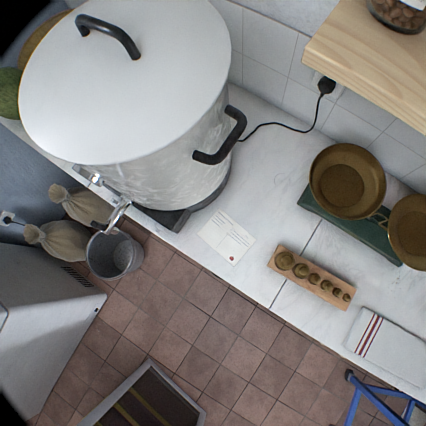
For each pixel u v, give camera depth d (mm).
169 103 332
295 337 1516
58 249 1326
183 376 1478
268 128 815
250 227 761
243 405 1448
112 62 330
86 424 769
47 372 1256
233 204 773
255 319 1536
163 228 704
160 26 343
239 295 1562
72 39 342
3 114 732
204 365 1490
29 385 1122
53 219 1575
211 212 769
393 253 694
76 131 326
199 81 341
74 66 332
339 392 1456
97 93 324
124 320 1535
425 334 703
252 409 1444
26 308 879
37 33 788
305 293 727
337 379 1470
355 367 1482
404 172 737
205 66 345
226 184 784
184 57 336
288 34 552
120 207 617
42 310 967
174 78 331
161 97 328
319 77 600
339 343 703
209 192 643
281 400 1452
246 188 781
